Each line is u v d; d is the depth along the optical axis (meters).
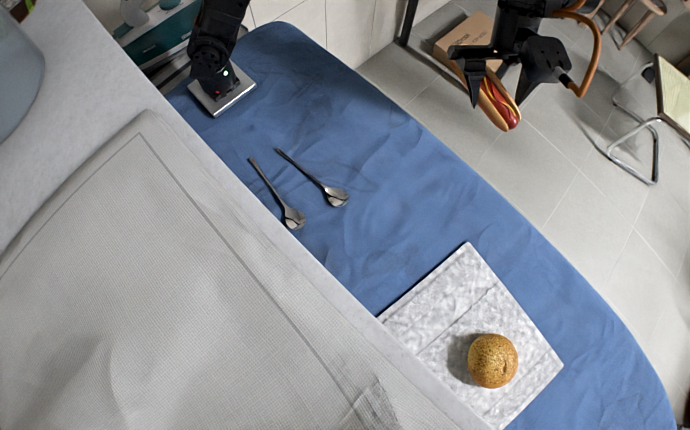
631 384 0.384
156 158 0.152
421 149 0.494
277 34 0.559
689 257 1.348
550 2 0.286
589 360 0.399
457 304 0.423
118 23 0.588
